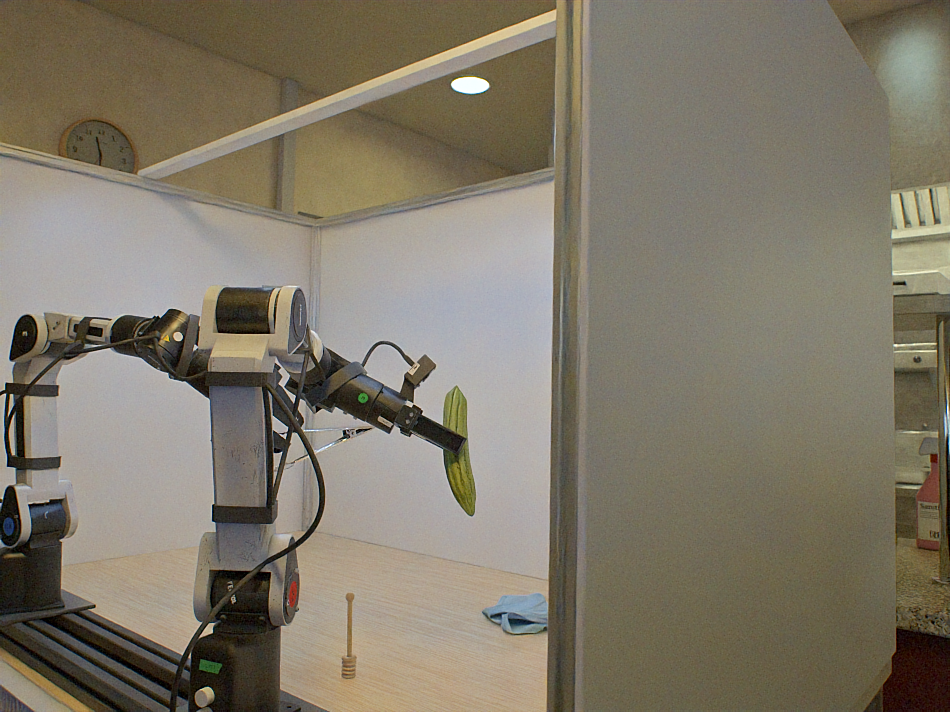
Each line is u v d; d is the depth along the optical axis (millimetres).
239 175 3447
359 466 1911
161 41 3173
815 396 799
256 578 731
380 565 1624
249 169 3488
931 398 3585
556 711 435
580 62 451
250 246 1916
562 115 457
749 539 635
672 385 523
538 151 4614
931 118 2743
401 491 1808
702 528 558
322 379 937
